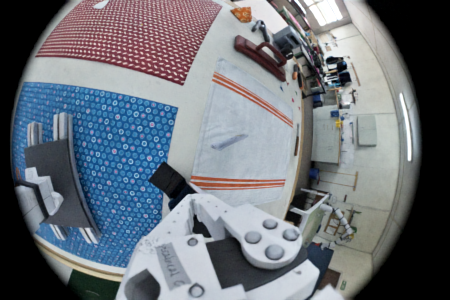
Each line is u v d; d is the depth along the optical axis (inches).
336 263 32.11
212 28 9.30
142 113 7.03
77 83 4.09
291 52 13.57
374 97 47.24
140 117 6.98
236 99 10.79
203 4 8.43
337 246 52.55
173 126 8.15
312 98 117.77
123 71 6.02
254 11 20.42
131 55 6.07
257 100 12.22
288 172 16.21
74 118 4.33
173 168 8.25
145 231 6.92
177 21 7.40
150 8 5.74
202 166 9.32
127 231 6.17
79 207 3.55
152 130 7.44
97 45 4.27
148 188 7.30
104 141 5.75
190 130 8.82
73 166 4.12
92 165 5.24
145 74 6.89
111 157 6.02
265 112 12.89
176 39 7.65
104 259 4.35
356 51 53.12
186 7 7.53
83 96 4.57
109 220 5.54
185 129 8.63
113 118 6.02
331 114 88.60
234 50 10.72
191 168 8.92
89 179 5.04
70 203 3.16
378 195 35.37
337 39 74.73
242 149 11.25
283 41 14.14
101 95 5.37
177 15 7.27
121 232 5.90
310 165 111.34
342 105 83.61
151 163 7.45
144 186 7.16
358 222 46.40
